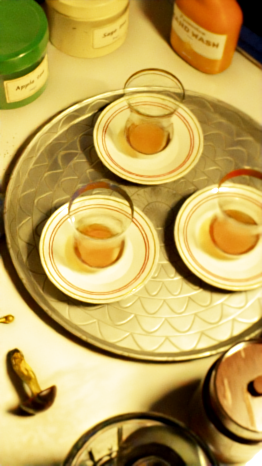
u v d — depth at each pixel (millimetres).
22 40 714
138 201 701
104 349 631
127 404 604
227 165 711
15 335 646
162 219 688
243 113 724
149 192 705
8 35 719
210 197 675
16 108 775
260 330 607
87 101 752
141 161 715
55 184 720
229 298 640
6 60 703
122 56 799
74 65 799
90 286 648
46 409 588
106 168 724
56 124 746
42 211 706
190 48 759
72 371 624
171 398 602
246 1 933
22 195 718
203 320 632
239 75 770
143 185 709
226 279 632
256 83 762
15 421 606
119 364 622
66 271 658
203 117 744
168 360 604
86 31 763
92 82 784
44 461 586
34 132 758
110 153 714
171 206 694
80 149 739
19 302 662
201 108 748
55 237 673
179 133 723
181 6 731
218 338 622
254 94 755
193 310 638
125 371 619
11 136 758
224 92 760
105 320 642
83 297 634
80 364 626
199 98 743
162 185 707
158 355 609
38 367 629
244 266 645
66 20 759
